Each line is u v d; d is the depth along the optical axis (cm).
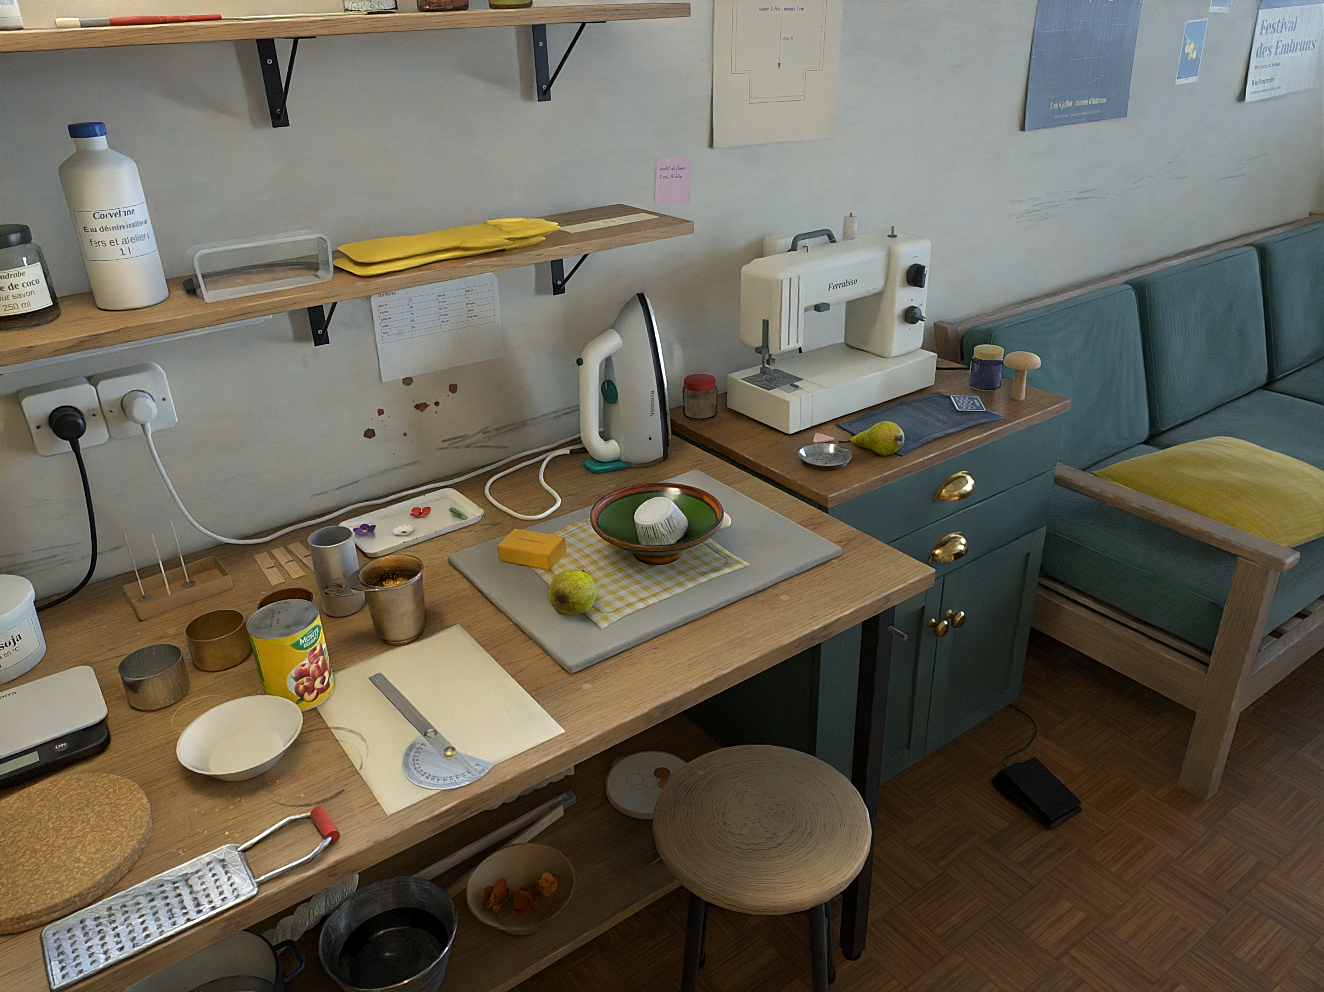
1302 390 283.0
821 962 134.4
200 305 118.0
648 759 187.1
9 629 116.1
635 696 112.0
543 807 175.4
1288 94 288.0
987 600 196.8
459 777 100.9
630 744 192.6
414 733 107.5
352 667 118.4
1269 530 194.9
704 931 162.8
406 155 144.4
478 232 137.3
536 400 172.2
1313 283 294.5
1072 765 207.9
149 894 89.0
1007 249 235.3
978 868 184.5
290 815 97.2
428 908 152.9
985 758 210.5
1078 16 221.2
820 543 139.0
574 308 170.3
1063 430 230.9
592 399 158.6
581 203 164.0
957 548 178.0
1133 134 249.4
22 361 106.3
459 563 137.1
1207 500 204.2
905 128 201.8
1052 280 250.5
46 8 114.2
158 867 91.8
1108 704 224.9
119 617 129.7
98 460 134.2
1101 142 242.6
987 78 210.9
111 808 96.2
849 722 182.6
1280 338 283.6
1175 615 196.9
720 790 141.7
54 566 135.5
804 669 173.4
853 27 184.8
